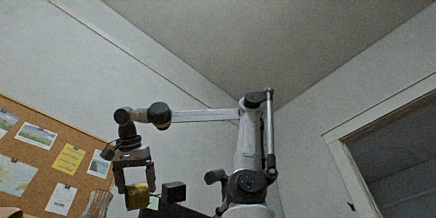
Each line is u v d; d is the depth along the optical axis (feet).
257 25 7.681
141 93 6.168
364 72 7.816
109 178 4.296
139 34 7.616
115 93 5.563
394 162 12.817
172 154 5.735
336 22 7.598
